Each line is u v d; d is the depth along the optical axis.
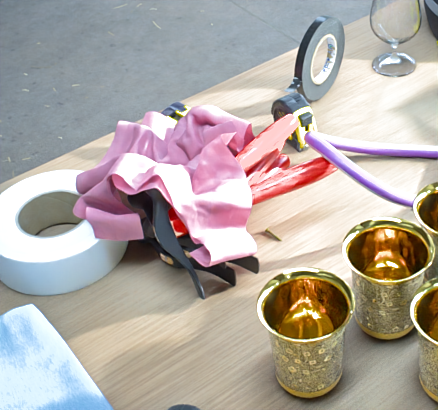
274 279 0.882
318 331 0.928
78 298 1.015
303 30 3.112
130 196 1.035
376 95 1.315
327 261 1.052
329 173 1.047
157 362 0.942
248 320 0.984
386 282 0.886
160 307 1.002
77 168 1.198
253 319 0.985
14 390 0.907
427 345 0.841
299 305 0.909
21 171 2.541
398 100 1.304
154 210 0.986
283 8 3.235
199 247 1.004
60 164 1.205
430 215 1.000
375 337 0.949
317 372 0.864
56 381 0.917
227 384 0.918
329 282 0.884
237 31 3.117
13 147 2.629
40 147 2.626
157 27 3.150
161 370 0.934
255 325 0.978
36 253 0.997
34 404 0.894
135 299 1.012
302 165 1.037
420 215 0.954
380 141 1.229
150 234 1.041
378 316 0.922
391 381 0.916
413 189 1.149
